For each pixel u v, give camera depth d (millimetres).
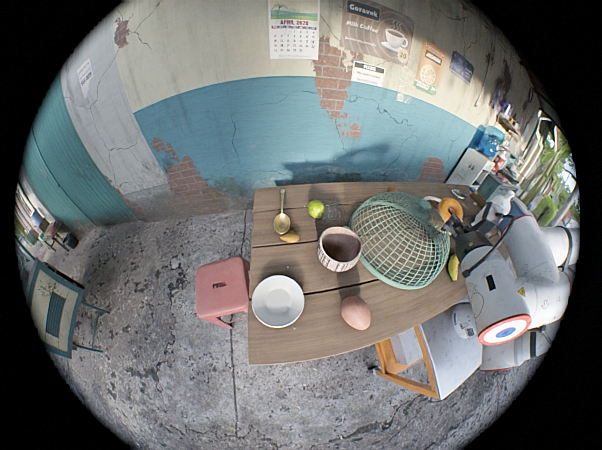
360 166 1285
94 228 1300
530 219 78
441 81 620
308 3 324
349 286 344
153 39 275
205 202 1365
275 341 247
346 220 472
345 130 1004
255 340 246
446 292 286
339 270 318
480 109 702
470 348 233
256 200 539
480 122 817
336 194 566
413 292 302
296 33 476
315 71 669
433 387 205
